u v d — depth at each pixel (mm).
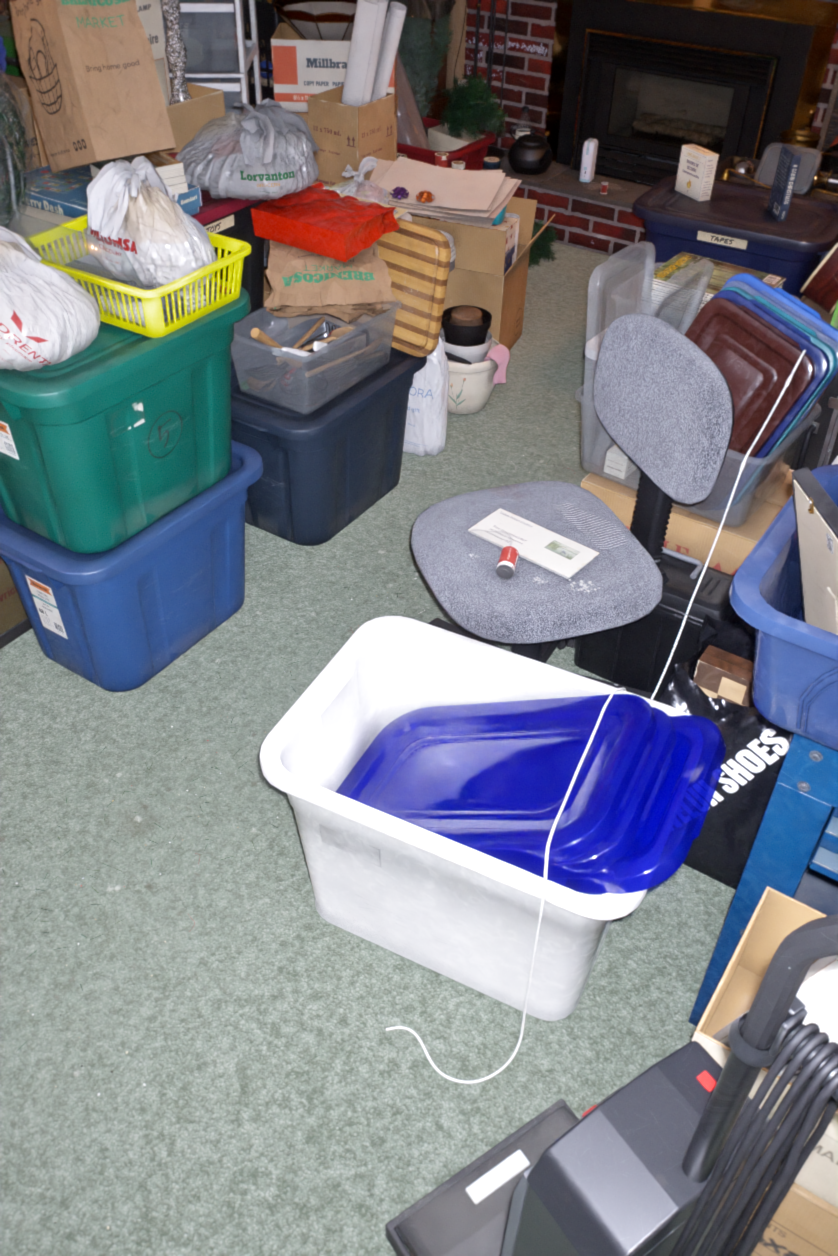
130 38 2242
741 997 1482
